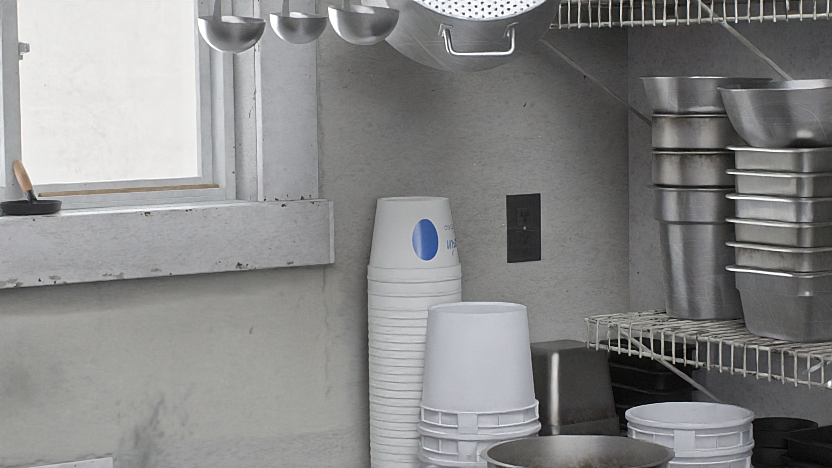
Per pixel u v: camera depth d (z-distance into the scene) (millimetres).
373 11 2814
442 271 3131
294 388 3210
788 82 2929
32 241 2901
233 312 3142
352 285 3257
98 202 3081
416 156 3308
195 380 3113
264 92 3125
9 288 2940
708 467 2941
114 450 3046
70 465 3001
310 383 3225
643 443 2930
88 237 2948
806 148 2727
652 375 3333
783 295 2778
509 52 2743
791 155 2746
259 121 3132
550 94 3448
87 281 2953
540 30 2875
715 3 3310
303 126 3167
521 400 2986
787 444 3093
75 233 2937
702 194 2994
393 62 3273
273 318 3181
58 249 2924
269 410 3188
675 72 3429
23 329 2955
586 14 3479
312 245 3154
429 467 3002
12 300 2943
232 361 3146
